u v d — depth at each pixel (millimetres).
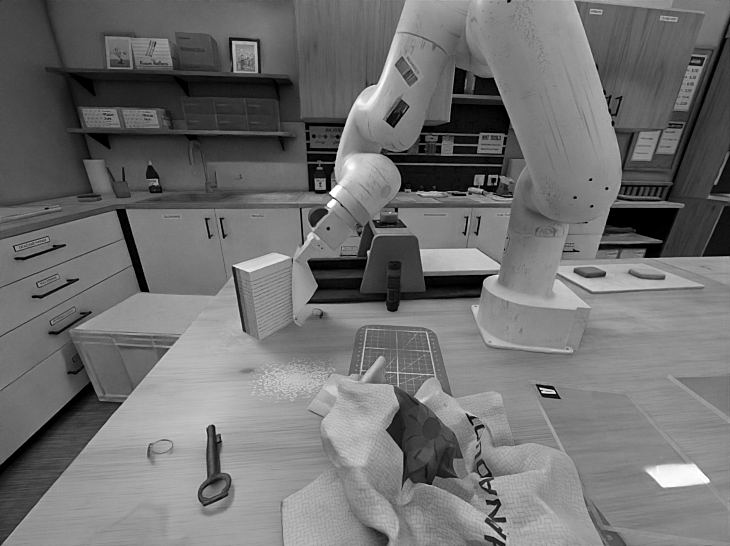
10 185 1542
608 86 1930
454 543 196
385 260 564
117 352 1295
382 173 425
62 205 1561
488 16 263
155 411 323
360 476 193
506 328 440
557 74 256
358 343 443
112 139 2025
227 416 319
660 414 329
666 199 2623
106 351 1311
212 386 360
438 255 699
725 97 2186
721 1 2095
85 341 1296
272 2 1848
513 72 269
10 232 1085
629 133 2391
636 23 1807
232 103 1878
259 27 1889
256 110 1905
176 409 327
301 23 1642
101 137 1966
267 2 1845
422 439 239
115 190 1803
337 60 1725
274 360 408
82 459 270
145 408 327
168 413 321
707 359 421
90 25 1794
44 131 1730
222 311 532
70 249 1335
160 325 1324
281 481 256
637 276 694
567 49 250
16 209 1333
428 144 2195
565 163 280
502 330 446
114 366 1343
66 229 1317
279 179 2238
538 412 331
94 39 1822
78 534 216
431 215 1837
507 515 193
